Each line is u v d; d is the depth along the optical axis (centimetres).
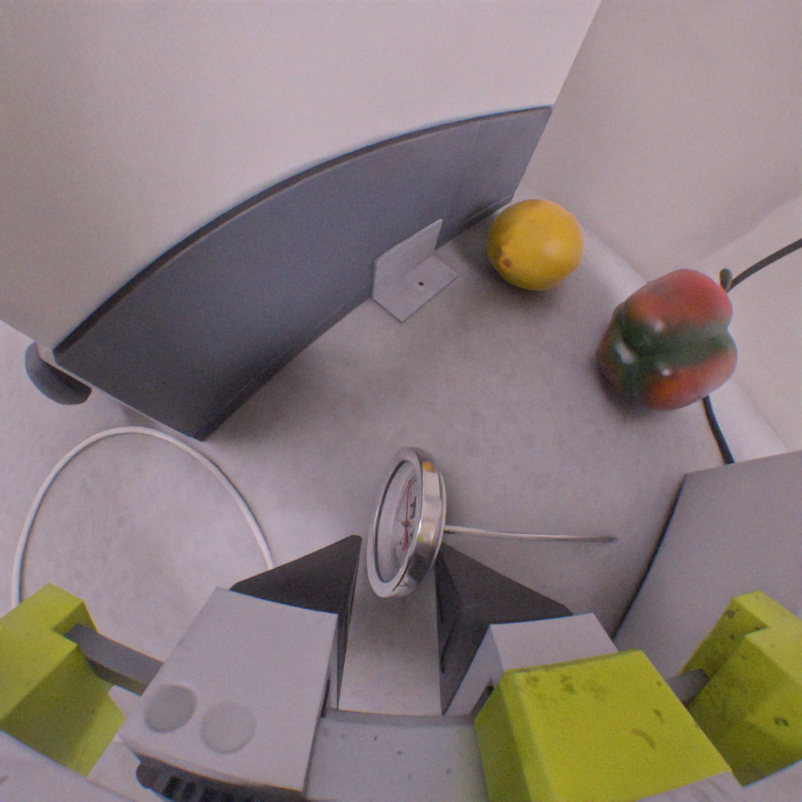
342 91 5.4
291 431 13.1
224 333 9.1
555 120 17.2
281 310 10.8
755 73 7.2
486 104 9.2
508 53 7.3
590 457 14.1
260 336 10.9
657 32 8.9
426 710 9.1
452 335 15.7
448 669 5.7
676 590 8.9
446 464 13.3
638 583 11.7
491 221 19.7
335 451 13.0
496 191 17.3
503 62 7.6
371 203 10.0
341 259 11.4
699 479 12.0
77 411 11.9
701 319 9.8
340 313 14.6
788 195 9.4
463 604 6.1
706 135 10.8
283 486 12.3
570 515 12.9
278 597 5.5
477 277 17.4
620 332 12.7
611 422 14.9
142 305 5.8
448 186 12.8
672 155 13.2
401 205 11.4
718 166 11.5
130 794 5.8
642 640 8.5
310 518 11.9
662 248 18.3
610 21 9.9
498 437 14.0
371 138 7.4
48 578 8.7
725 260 14.7
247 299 8.9
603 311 17.9
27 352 7.2
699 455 14.9
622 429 14.9
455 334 15.7
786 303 12.5
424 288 16.2
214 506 11.5
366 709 9.0
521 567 11.9
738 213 12.2
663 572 10.3
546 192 22.9
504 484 13.2
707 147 11.2
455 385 14.7
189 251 6.0
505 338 16.0
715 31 7.2
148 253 5.1
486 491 13.0
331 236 9.9
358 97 5.8
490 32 6.1
